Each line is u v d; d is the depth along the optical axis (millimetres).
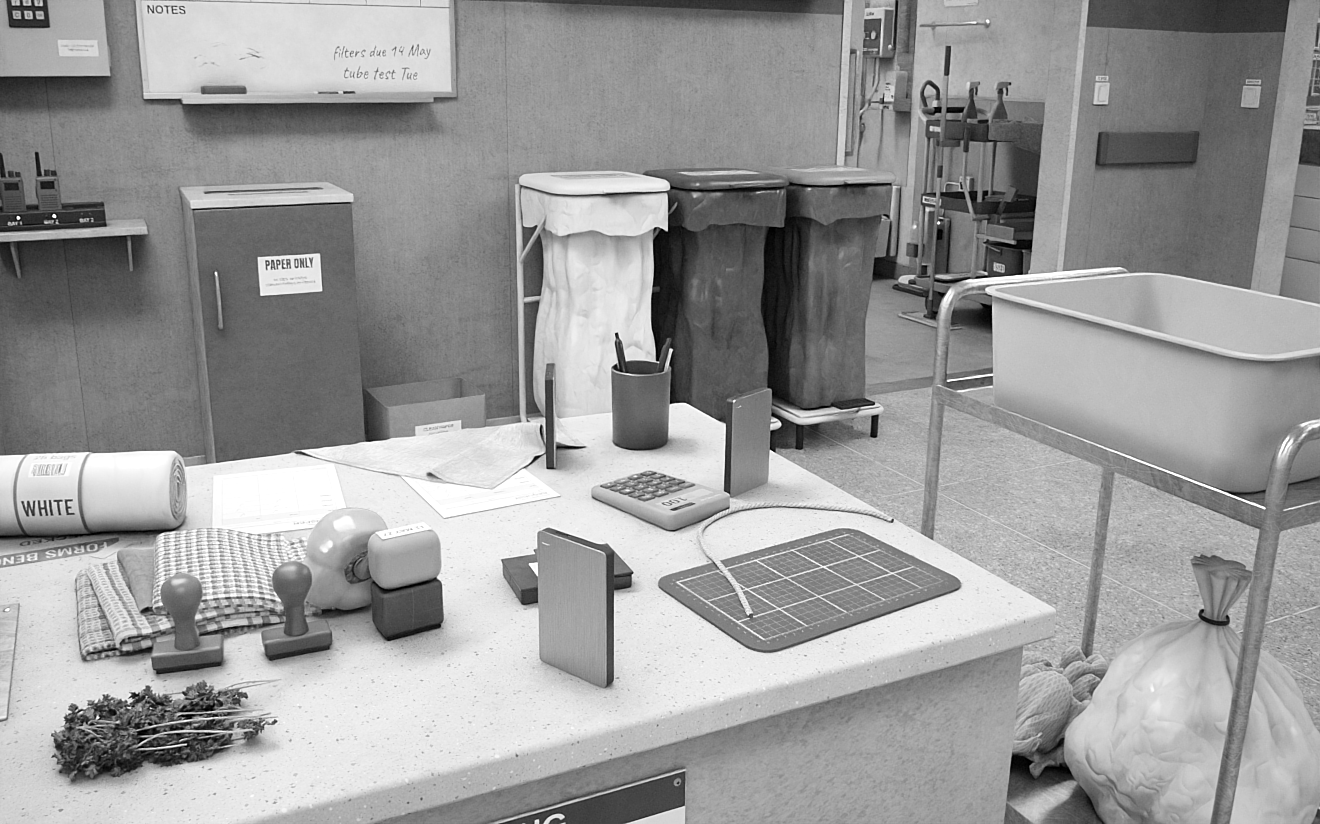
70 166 3206
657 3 3881
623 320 3595
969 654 1045
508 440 1545
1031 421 1618
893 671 1006
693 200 3597
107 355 3367
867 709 1031
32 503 1187
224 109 3353
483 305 3859
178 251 3388
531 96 3762
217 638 971
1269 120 4900
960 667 1073
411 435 3512
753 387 3895
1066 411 1602
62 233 3051
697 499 1301
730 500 1356
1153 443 1471
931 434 1822
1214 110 5141
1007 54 6273
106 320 3343
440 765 831
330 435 3322
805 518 1303
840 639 1025
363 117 3537
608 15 3814
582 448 1536
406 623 1013
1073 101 4811
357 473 1430
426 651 995
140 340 3399
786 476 1438
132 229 3127
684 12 3933
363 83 3498
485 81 3681
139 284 3361
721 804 980
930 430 1823
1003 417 1669
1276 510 1283
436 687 937
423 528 1017
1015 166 6309
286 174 3475
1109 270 1910
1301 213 5573
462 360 3871
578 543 925
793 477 1435
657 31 3905
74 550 1188
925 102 6620
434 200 3699
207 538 1135
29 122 3134
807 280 3923
